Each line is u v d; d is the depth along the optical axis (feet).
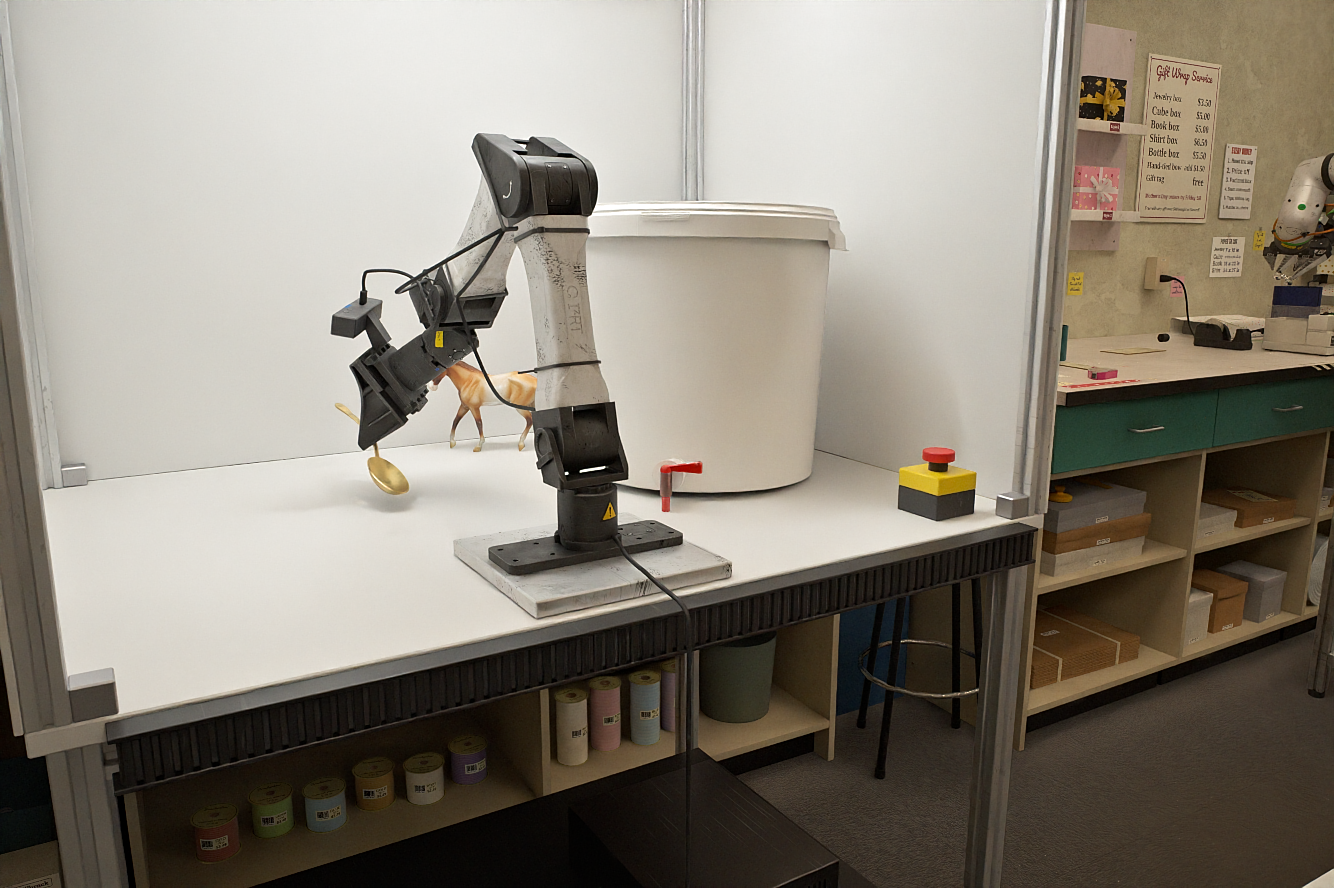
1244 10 11.590
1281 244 9.600
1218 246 12.116
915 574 3.575
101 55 4.276
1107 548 8.325
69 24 4.194
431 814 6.486
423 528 3.828
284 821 6.236
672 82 5.786
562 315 3.263
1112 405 7.687
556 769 7.049
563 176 3.271
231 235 4.683
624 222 4.046
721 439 4.178
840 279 4.967
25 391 2.108
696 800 5.307
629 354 4.198
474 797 6.688
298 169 4.789
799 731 7.635
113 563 3.398
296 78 4.712
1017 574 4.113
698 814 5.177
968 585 8.309
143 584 3.196
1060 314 3.894
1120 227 11.095
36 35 4.138
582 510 3.257
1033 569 7.684
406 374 4.125
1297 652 9.885
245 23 4.554
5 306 2.062
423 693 2.621
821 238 4.186
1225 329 10.282
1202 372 8.352
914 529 3.836
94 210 4.367
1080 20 3.662
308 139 4.789
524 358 5.596
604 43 5.517
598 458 3.326
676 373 4.126
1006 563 3.834
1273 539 10.088
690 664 2.947
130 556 3.474
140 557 3.464
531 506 4.145
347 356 5.072
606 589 3.034
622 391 4.258
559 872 5.269
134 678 2.515
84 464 4.488
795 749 7.895
